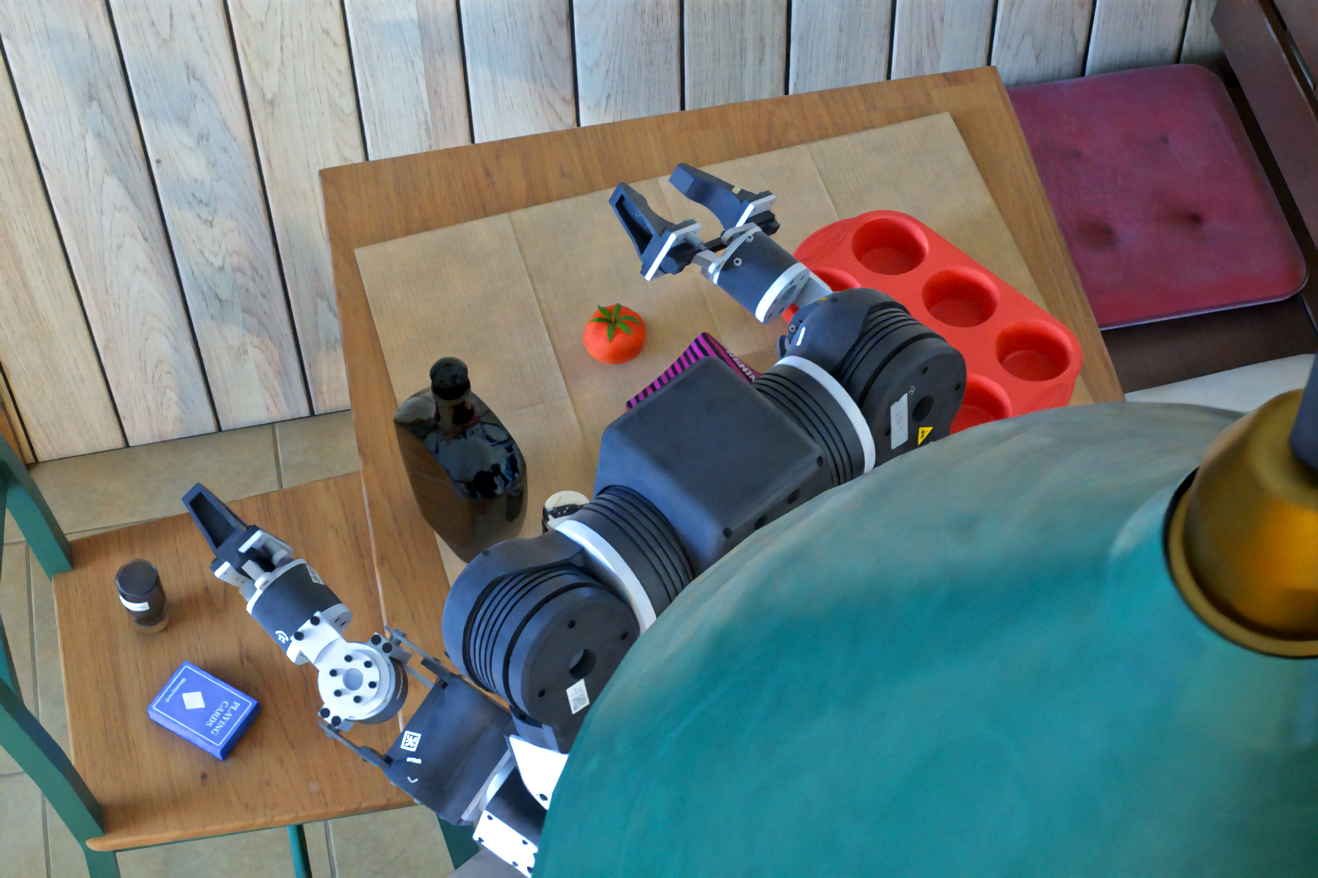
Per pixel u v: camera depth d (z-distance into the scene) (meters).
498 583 1.557
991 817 0.437
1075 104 2.783
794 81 2.802
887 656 0.472
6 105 2.578
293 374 3.056
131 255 2.816
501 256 2.320
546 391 2.225
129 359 2.968
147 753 2.335
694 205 2.353
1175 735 0.416
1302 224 2.728
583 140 2.412
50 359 2.937
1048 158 2.737
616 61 2.719
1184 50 2.884
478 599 1.554
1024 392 2.164
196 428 3.105
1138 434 0.502
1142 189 2.706
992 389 2.179
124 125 2.642
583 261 2.315
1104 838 0.424
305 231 2.845
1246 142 2.752
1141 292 2.619
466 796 1.702
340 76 2.651
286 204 2.800
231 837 2.784
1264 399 2.530
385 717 1.746
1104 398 2.216
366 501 2.165
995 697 0.443
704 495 1.555
